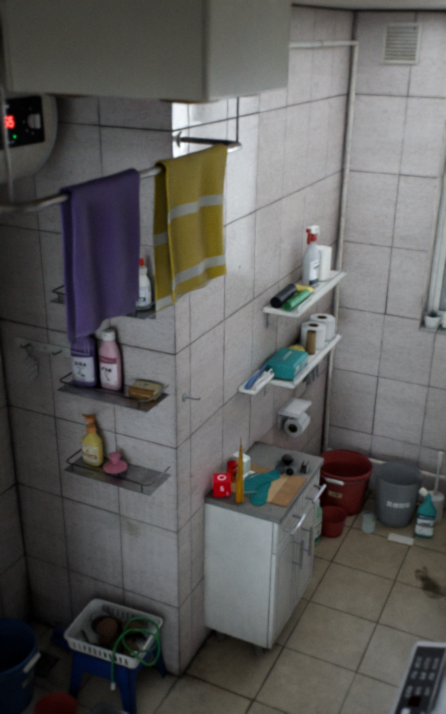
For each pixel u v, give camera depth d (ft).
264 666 9.721
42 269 8.110
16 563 9.863
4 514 9.443
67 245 4.773
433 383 12.236
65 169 7.512
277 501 9.042
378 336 12.357
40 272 8.133
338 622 10.460
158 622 9.105
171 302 6.097
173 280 5.806
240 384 9.516
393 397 12.636
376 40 10.743
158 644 8.793
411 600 10.881
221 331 8.678
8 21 4.268
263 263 9.442
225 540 9.249
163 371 7.891
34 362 8.561
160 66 3.968
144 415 8.223
